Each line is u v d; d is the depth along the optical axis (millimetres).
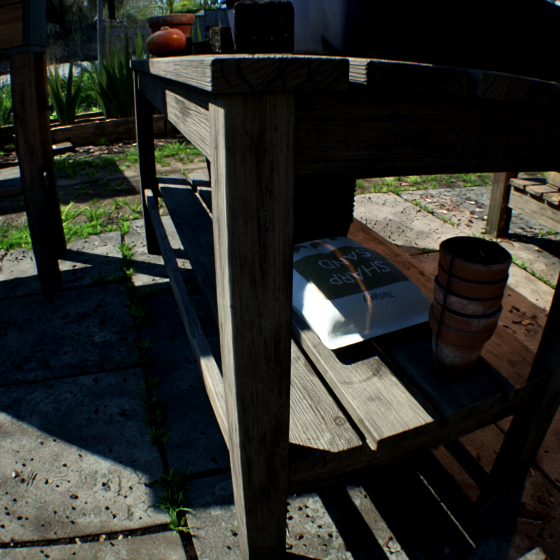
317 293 677
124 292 1281
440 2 337
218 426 840
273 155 317
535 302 1245
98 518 634
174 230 1710
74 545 581
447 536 610
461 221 1831
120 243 1604
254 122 303
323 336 635
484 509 648
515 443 671
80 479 702
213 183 351
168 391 925
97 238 1648
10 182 1194
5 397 868
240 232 333
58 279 1284
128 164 2635
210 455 774
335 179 352
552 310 581
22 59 995
